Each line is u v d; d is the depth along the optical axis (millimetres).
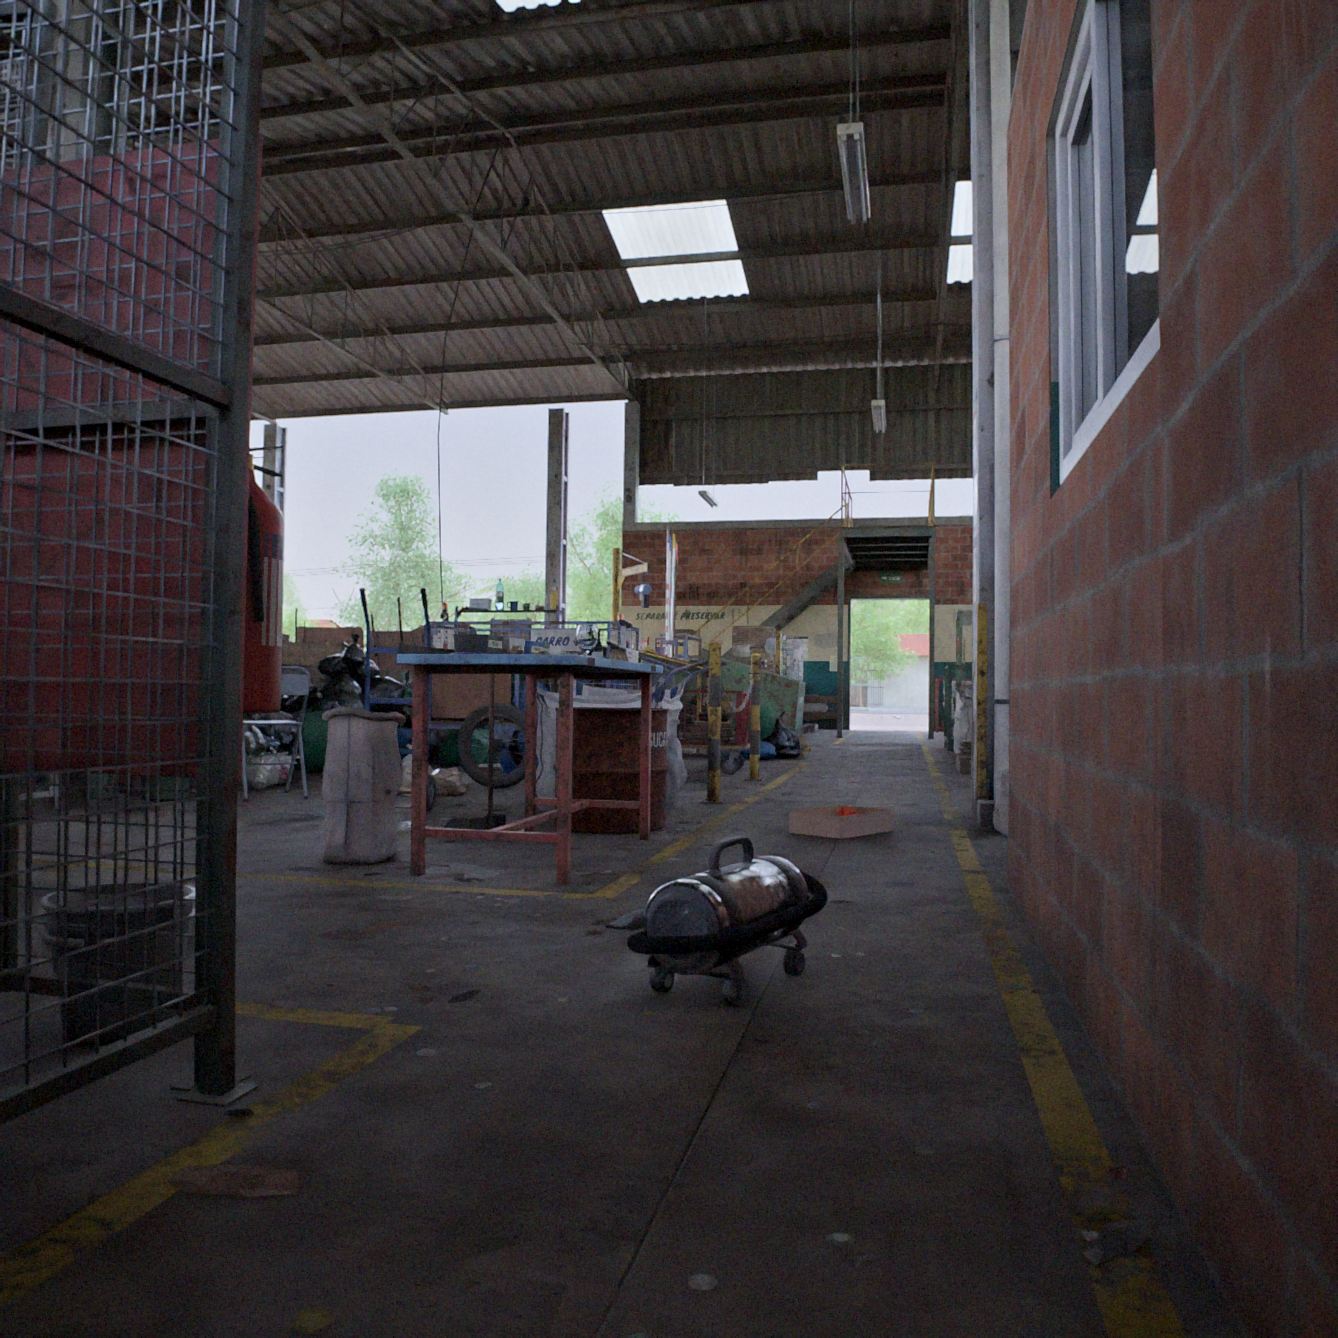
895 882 3737
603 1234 1266
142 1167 1408
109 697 1814
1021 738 3301
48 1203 1294
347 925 2939
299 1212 1301
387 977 2411
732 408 21963
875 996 2311
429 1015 2132
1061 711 2454
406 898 3333
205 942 1655
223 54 1781
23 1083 1303
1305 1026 923
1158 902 1487
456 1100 1685
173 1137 1509
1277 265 1005
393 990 2306
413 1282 1149
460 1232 1263
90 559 1830
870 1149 1518
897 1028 2086
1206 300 1254
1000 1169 1451
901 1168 1455
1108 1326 1071
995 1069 1852
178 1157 1443
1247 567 1107
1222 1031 1170
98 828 1427
